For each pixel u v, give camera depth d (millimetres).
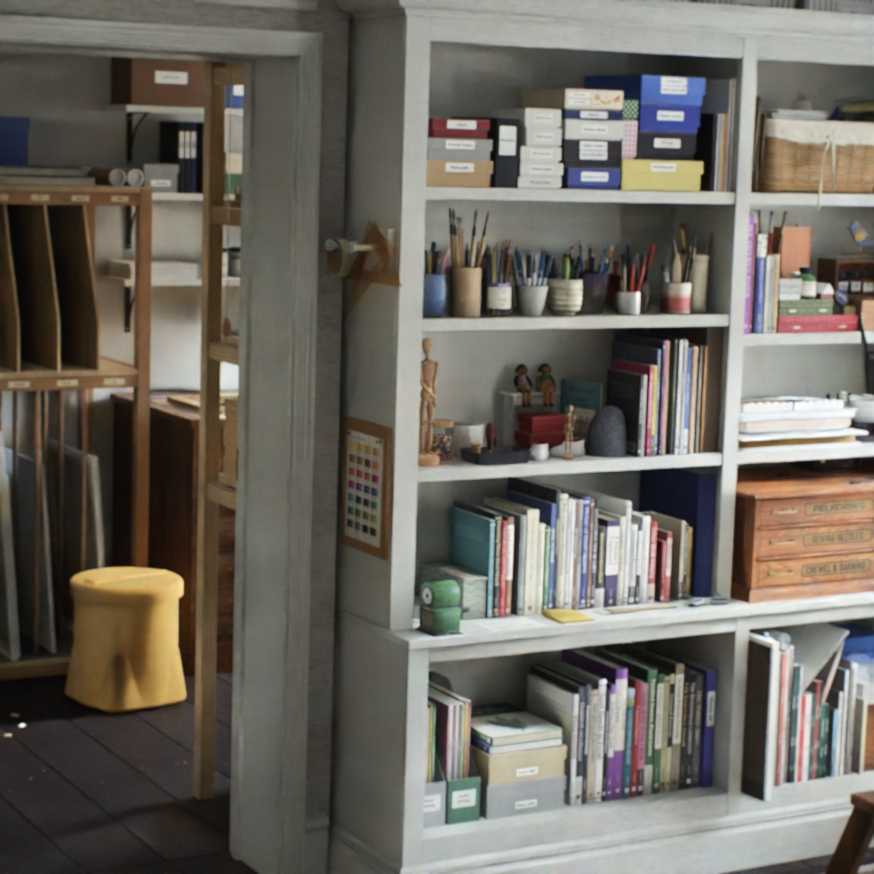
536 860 5138
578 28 5003
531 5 4869
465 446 5185
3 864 5311
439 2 4758
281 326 5056
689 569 5399
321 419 5092
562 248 5423
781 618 5422
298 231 4982
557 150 5042
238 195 5649
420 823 4973
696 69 5434
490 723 5251
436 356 5286
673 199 5207
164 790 5947
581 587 5245
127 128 7585
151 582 6775
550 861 5150
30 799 5828
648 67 5476
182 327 7796
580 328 5126
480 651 4991
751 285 5366
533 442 5264
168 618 6774
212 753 5869
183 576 7165
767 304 5398
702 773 5450
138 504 7149
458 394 5331
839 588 5525
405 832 4956
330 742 5223
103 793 5900
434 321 4926
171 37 4761
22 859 5351
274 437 5116
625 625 5166
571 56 5359
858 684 5637
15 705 6769
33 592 7238
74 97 7480
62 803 5802
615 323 5173
